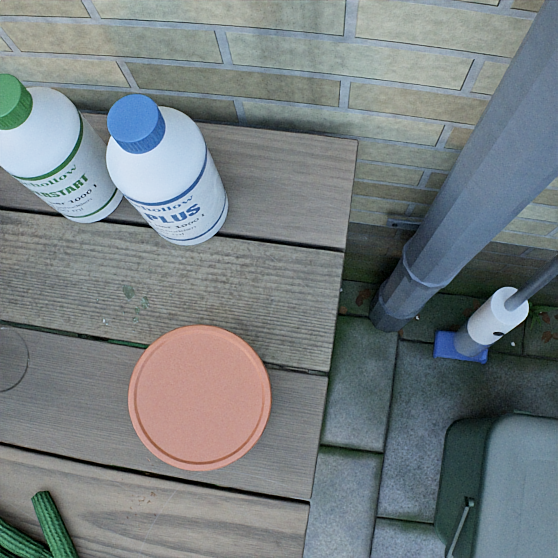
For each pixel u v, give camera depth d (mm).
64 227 608
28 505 552
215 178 517
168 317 582
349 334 1366
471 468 1021
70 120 469
